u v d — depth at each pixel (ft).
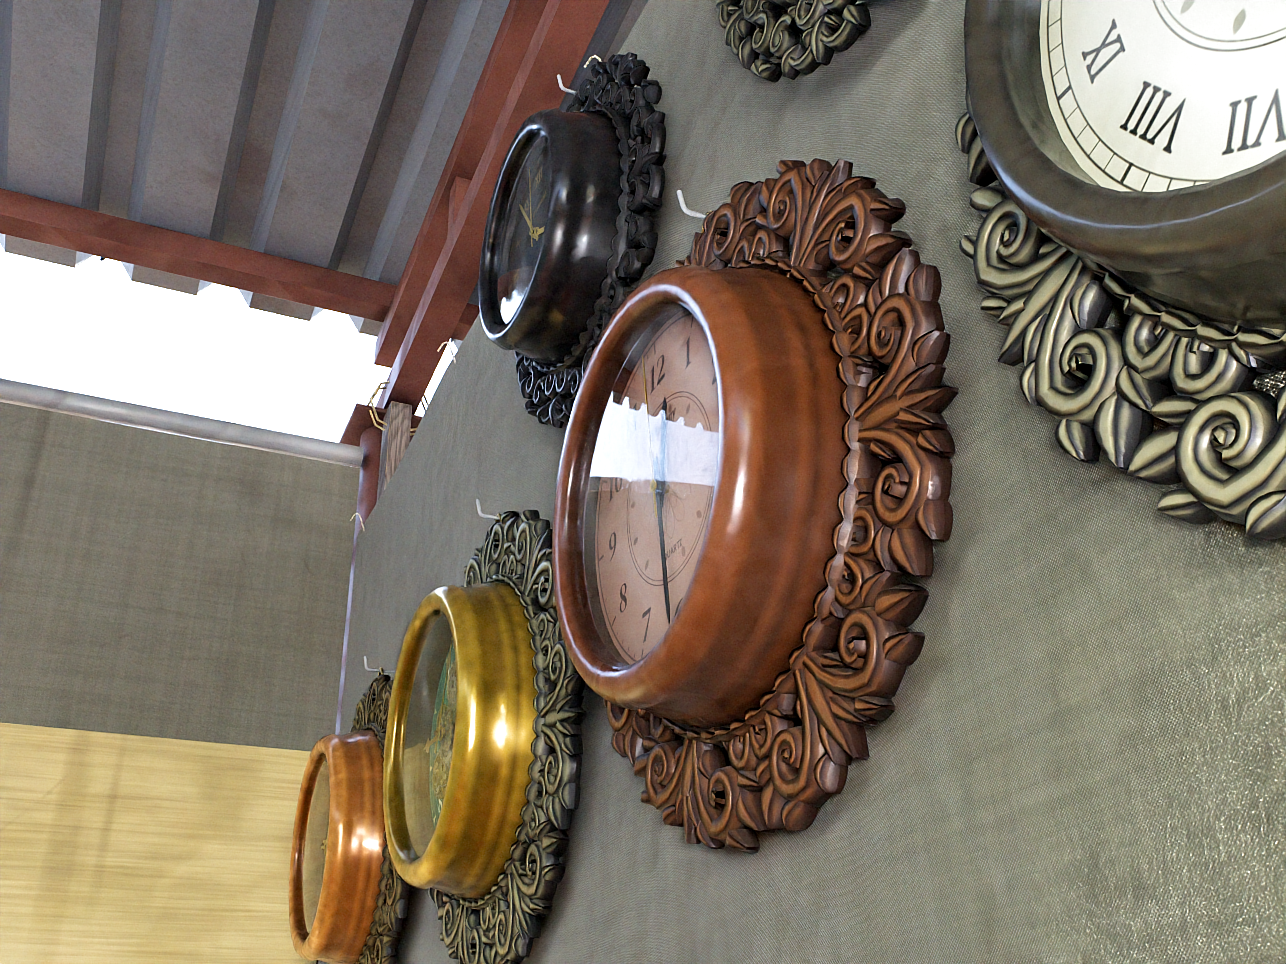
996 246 1.490
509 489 3.606
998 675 1.494
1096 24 1.225
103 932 4.679
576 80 5.847
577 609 2.170
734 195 2.175
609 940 2.392
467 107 5.829
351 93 5.713
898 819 1.619
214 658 5.430
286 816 5.167
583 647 2.075
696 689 1.816
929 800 1.569
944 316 1.737
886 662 1.577
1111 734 1.312
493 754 2.666
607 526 2.234
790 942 1.800
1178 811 1.214
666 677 1.786
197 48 5.454
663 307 2.048
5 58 5.475
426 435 4.832
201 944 4.804
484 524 3.789
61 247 6.148
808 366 1.743
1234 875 1.143
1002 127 1.223
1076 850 1.327
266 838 5.091
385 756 3.237
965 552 1.596
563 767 2.532
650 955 2.217
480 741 2.662
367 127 5.880
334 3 5.324
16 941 4.545
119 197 6.254
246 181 6.232
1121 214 1.052
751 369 1.710
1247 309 1.075
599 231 2.808
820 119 2.196
